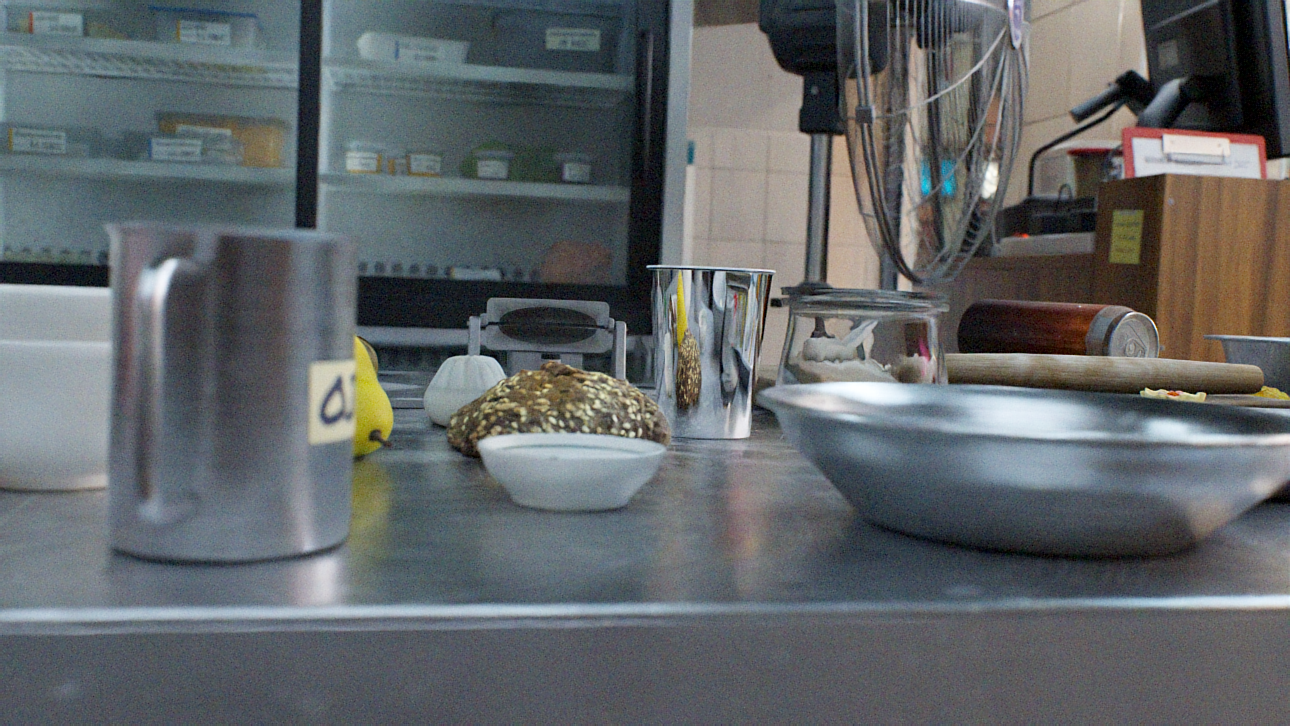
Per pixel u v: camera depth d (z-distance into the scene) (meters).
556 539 0.427
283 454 0.376
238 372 0.368
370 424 0.589
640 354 2.300
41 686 0.314
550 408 0.618
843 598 0.359
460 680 0.334
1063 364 0.904
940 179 1.884
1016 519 0.417
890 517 0.454
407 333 2.267
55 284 2.142
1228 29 1.979
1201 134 1.916
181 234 0.363
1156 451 0.391
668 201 2.352
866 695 0.355
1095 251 1.892
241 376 0.368
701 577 0.378
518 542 0.419
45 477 0.479
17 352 0.447
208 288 0.365
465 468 0.583
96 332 0.459
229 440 0.368
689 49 2.342
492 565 0.383
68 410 0.458
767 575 0.384
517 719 0.337
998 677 0.363
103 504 0.458
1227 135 1.925
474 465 0.594
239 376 0.368
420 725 0.332
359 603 0.332
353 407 0.406
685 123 2.349
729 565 0.396
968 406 0.581
